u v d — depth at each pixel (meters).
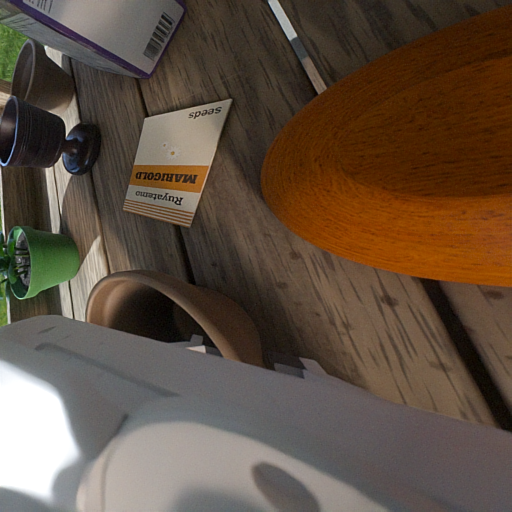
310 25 0.128
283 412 0.050
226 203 0.165
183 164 0.191
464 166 0.068
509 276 0.073
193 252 0.186
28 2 0.152
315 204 0.102
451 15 0.093
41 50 0.299
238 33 0.160
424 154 0.073
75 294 0.349
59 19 0.164
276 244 0.140
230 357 0.089
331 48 0.121
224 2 0.168
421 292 0.098
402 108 0.077
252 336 0.124
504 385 0.083
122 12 0.175
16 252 0.379
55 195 0.416
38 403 0.052
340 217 0.095
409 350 0.100
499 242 0.068
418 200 0.076
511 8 0.071
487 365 0.086
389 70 0.085
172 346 0.086
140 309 0.188
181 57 0.198
